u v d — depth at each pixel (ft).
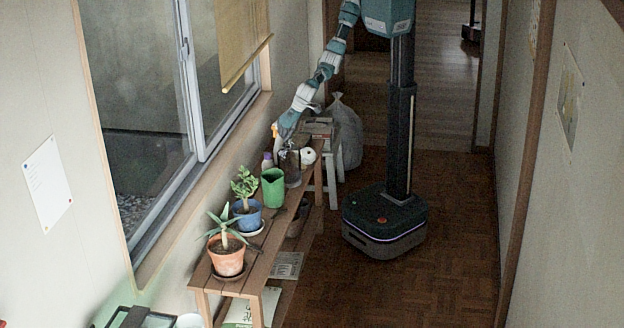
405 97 10.172
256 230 8.691
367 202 11.269
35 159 4.730
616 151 3.937
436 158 14.143
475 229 11.728
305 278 10.729
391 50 10.016
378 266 10.926
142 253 7.068
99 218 5.794
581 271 4.631
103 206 5.855
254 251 8.343
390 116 10.582
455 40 21.176
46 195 4.911
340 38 9.671
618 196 3.807
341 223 11.526
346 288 10.459
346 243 11.547
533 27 8.402
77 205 5.400
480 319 9.627
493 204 12.430
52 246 5.046
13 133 4.441
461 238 11.508
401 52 9.864
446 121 15.756
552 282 5.763
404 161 10.759
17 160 4.514
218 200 9.024
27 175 4.644
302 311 10.013
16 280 4.571
